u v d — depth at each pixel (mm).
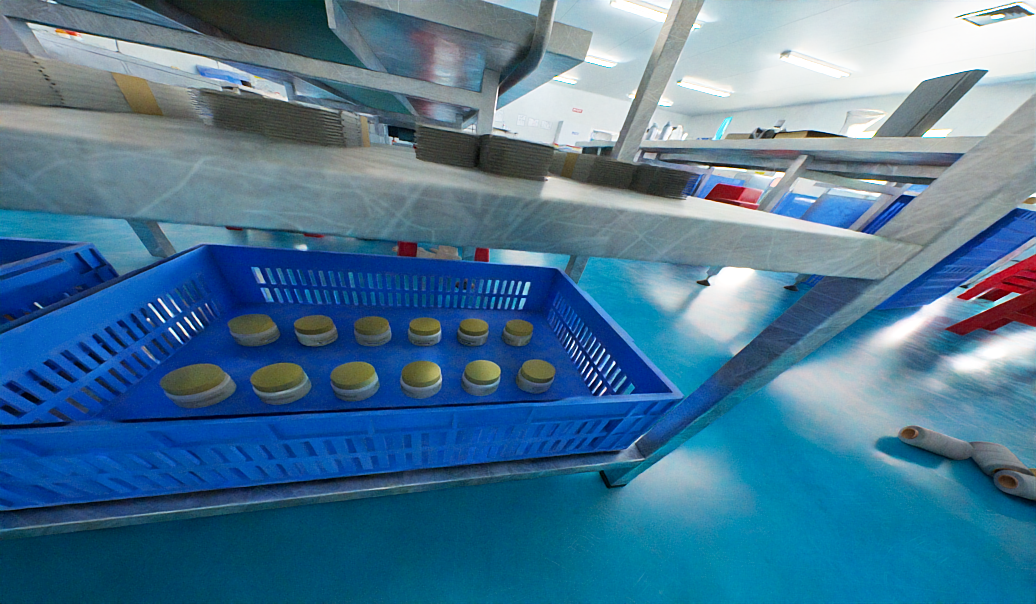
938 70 4095
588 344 498
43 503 253
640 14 3783
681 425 344
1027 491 562
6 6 503
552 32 484
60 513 261
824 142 990
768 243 155
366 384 389
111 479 252
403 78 649
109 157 88
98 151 86
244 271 527
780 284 1781
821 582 405
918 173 972
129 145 87
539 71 618
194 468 259
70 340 306
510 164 201
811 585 400
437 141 201
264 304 573
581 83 7611
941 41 3437
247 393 387
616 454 399
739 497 500
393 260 558
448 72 753
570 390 482
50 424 195
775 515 481
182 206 100
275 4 452
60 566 315
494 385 434
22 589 297
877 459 624
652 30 4277
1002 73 3907
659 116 9109
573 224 128
